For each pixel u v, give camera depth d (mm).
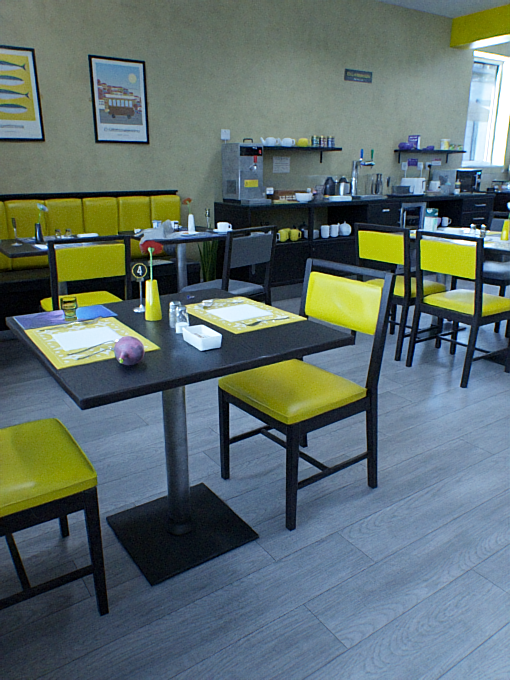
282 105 5271
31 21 3911
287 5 5030
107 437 2558
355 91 5732
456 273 3036
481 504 2048
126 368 1323
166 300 1992
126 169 4570
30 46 3947
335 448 2456
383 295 1921
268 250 3486
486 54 6791
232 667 1384
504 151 7447
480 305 2982
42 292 3996
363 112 5865
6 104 3944
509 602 1588
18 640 1463
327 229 5330
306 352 1484
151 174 4704
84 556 1778
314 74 5389
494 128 7489
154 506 2009
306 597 1608
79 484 1402
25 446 1540
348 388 1944
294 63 5228
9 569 1721
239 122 5056
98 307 1888
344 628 1500
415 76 6162
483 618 1532
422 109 6357
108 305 1922
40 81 4041
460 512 2001
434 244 3100
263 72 5065
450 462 2338
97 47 4203
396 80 6016
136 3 4282
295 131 5432
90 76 4211
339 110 5676
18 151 4076
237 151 4772
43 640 1463
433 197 5943
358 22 5530
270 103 5190
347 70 5600
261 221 5475
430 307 3270
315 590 1634
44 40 3988
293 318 1736
